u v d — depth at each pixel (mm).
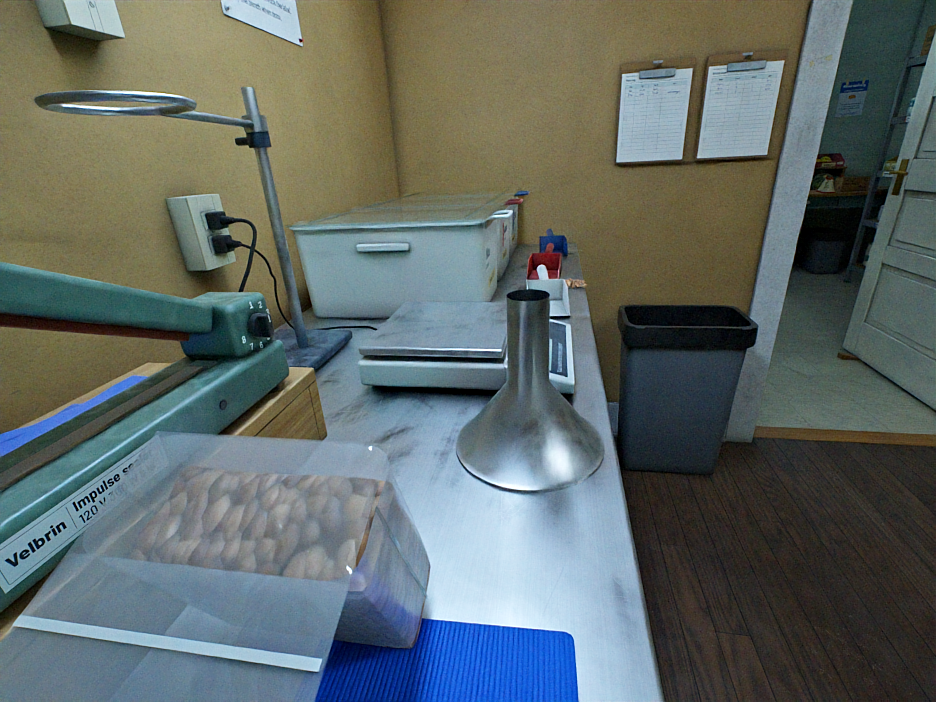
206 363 415
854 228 4481
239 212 875
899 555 1355
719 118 1472
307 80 1100
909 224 2214
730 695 1033
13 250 512
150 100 376
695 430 1652
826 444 1866
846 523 1478
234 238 863
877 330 2410
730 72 1419
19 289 258
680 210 1614
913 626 1157
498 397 496
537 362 461
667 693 1044
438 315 757
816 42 1351
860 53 3948
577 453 470
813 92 1400
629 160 1565
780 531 1461
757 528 1478
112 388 471
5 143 503
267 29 943
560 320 908
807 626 1171
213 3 798
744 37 1391
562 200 1670
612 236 1690
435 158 1690
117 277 635
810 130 1439
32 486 264
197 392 368
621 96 1495
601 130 1558
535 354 457
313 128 1131
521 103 1568
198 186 774
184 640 183
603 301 1793
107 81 615
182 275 745
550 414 471
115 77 625
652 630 1182
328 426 582
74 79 573
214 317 409
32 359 533
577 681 285
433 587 354
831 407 2122
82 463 282
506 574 361
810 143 1453
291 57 1032
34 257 533
